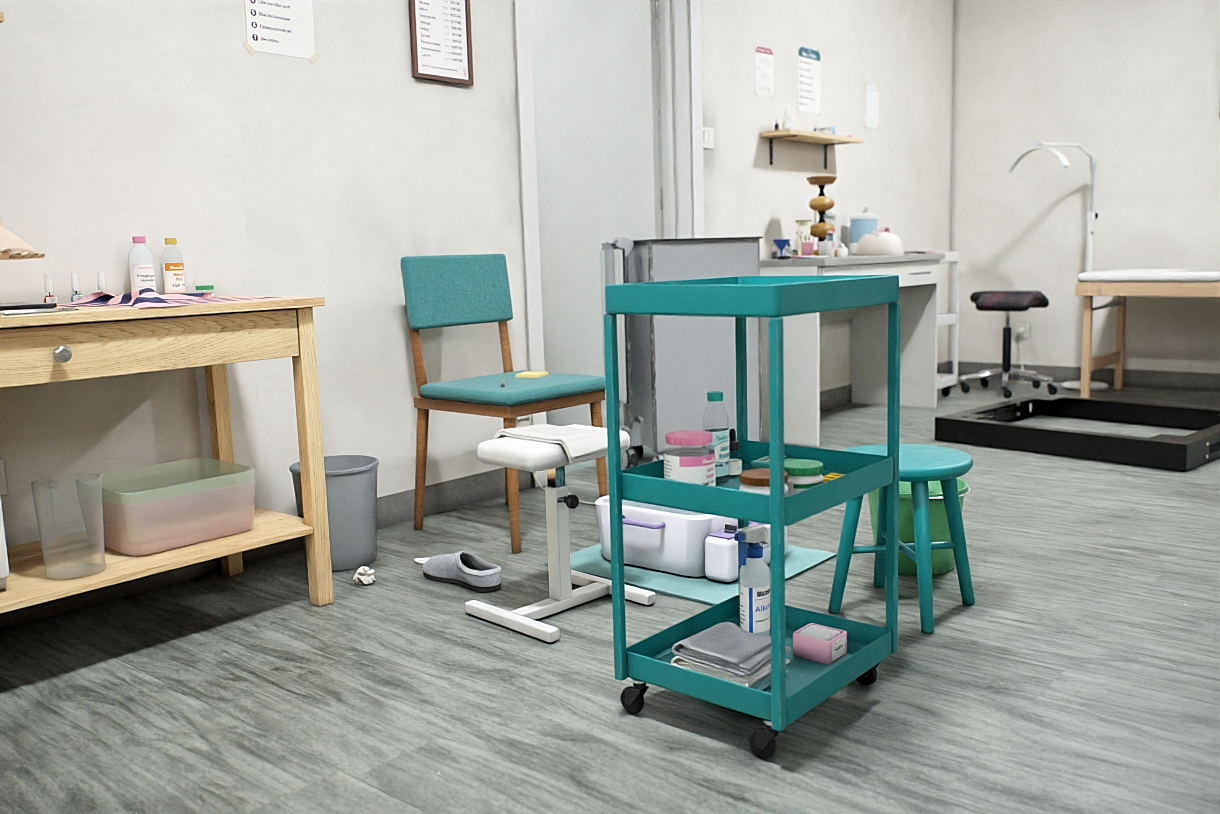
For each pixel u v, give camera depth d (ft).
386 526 10.784
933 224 20.396
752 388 13.030
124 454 8.669
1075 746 5.703
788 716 5.530
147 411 8.791
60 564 7.431
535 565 9.299
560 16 15.320
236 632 7.836
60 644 7.693
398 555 9.736
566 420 16.305
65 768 5.788
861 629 6.573
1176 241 18.436
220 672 7.080
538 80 15.786
